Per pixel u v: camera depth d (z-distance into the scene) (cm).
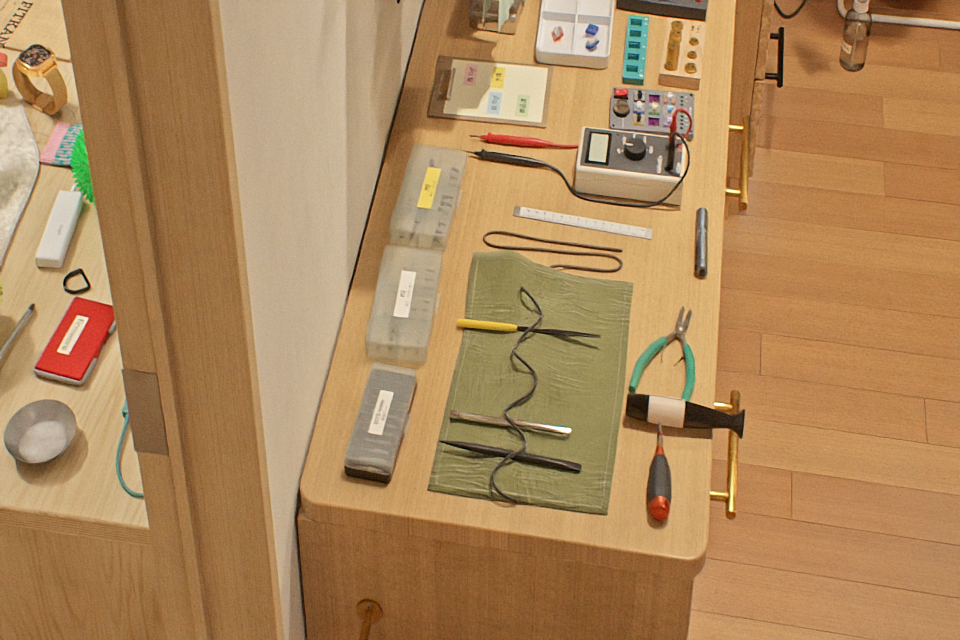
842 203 312.6
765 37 284.1
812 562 257.8
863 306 294.6
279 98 139.7
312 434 164.6
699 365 168.7
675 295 175.4
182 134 121.6
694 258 178.2
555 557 155.5
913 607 252.4
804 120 328.8
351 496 157.5
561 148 191.3
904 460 271.3
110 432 171.3
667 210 184.3
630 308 173.9
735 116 293.8
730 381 282.7
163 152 122.9
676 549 153.4
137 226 126.1
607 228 182.1
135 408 138.8
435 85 198.6
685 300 174.9
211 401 136.9
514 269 174.9
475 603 161.2
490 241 180.9
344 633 167.3
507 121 194.1
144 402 138.2
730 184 316.3
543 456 159.7
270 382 144.8
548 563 156.2
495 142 192.0
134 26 116.9
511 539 155.2
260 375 141.0
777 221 309.4
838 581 255.4
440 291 175.8
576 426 163.1
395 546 158.6
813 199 313.4
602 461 160.1
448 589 160.8
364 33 174.3
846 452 272.4
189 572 148.2
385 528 157.4
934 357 286.5
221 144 121.5
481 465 159.6
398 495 157.6
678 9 206.9
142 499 165.5
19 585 172.0
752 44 285.1
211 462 141.1
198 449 140.5
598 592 157.2
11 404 173.9
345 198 171.3
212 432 139.0
